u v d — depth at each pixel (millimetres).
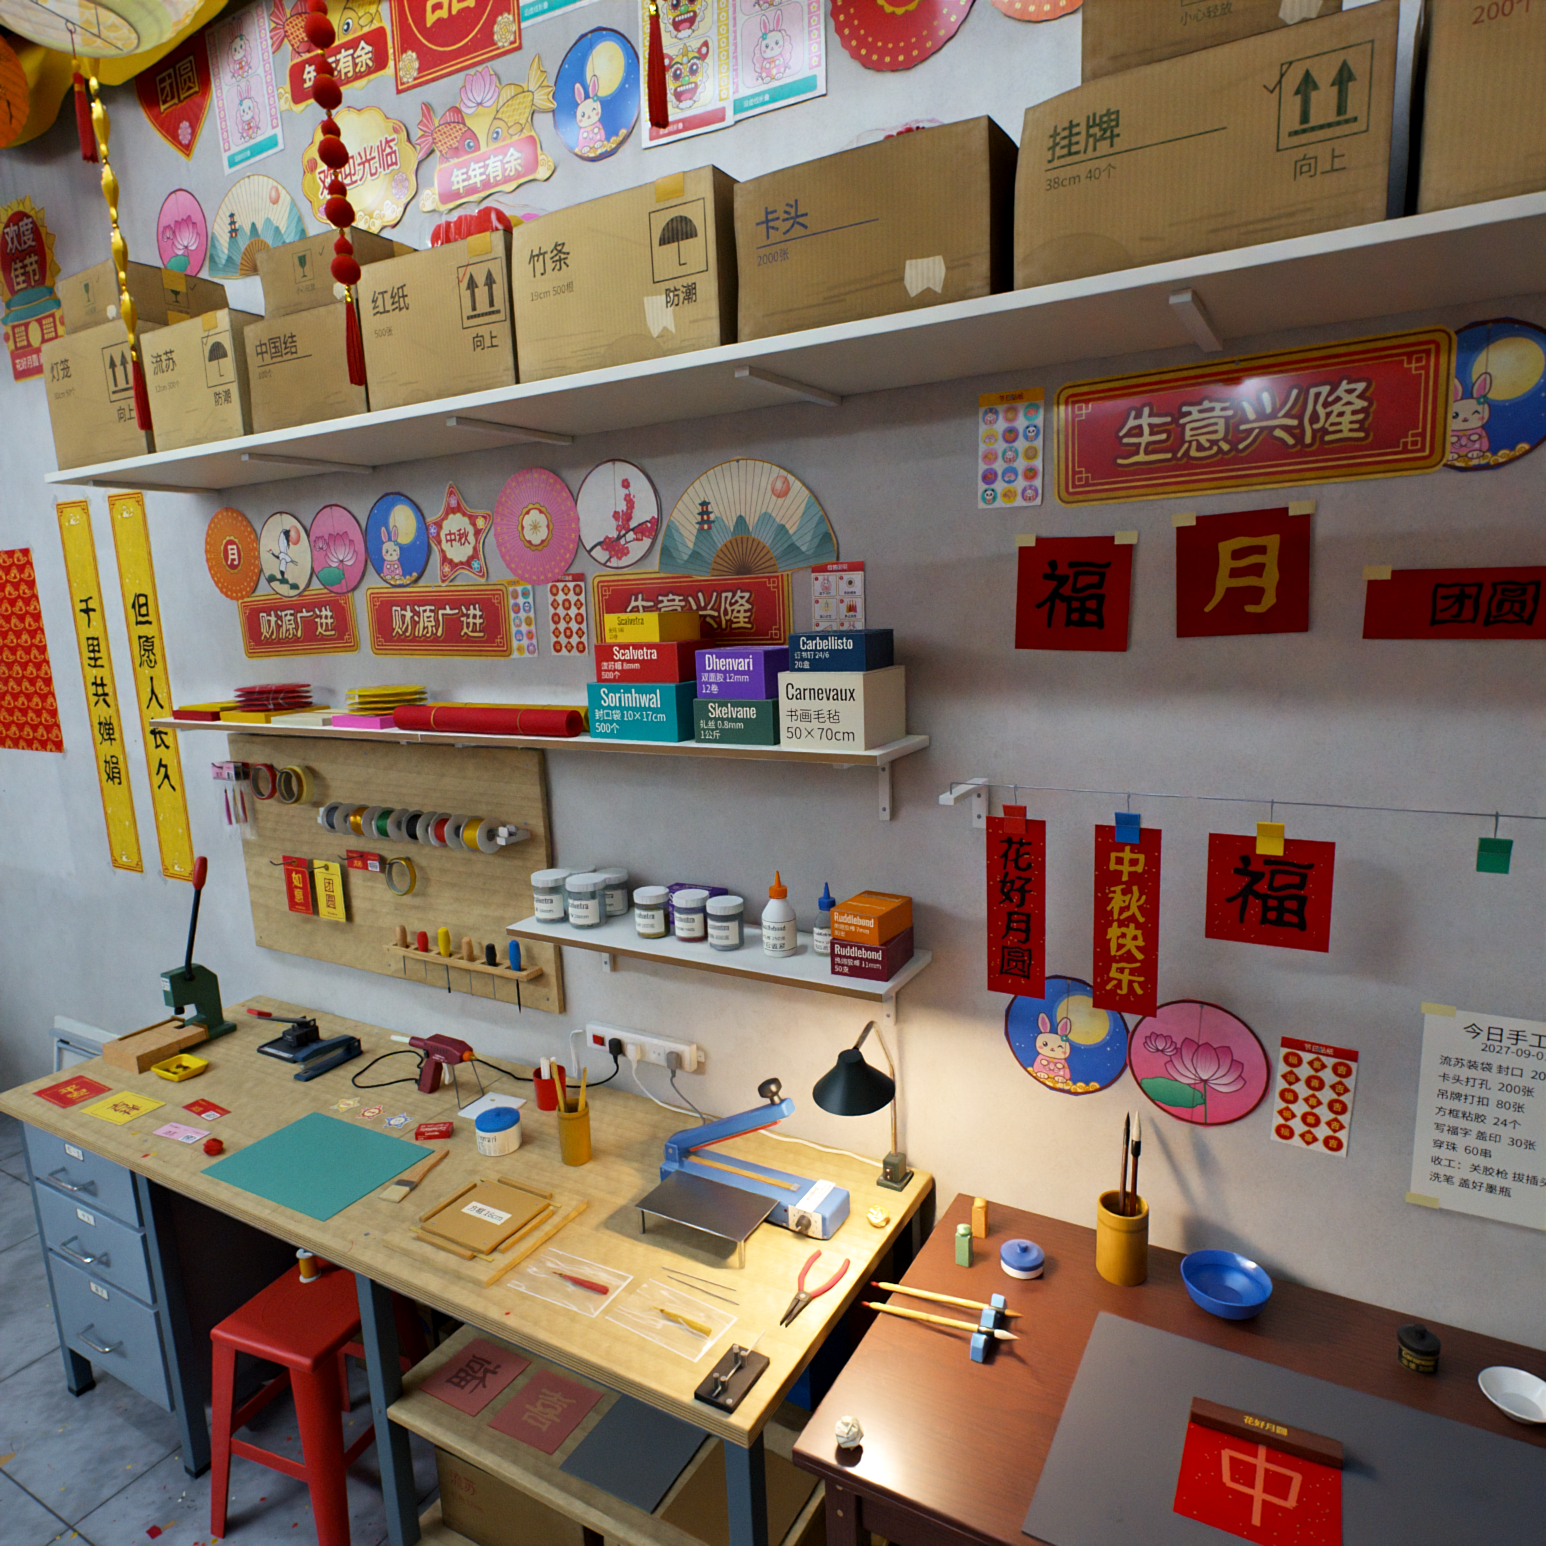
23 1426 2319
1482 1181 1391
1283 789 1434
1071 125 1130
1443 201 976
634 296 1454
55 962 3425
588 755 2072
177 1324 2101
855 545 1695
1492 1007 1354
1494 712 1295
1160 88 1082
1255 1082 1522
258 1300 2043
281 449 1960
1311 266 1061
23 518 3017
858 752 1531
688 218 1389
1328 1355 1382
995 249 1216
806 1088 1946
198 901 2472
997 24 1444
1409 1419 1269
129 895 3099
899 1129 1857
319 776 2489
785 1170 1845
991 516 1573
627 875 2029
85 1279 2241
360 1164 1918
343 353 1778
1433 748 1335
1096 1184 1682
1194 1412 1272
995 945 1541
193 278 2223
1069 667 1554
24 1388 2434
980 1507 1174
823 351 1346
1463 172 965
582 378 1501
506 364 1605
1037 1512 1162
